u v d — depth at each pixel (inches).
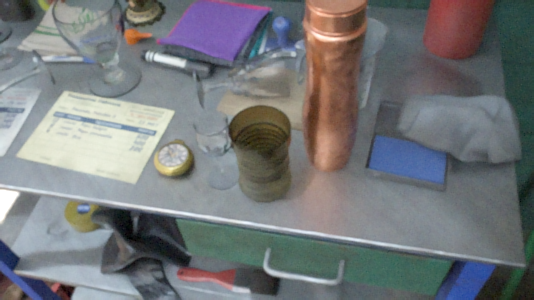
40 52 36.49
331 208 26.25
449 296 29.36
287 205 26.60
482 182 26.45
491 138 27.40
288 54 33.62
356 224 25.53
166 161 28.15
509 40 37.37
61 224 47.22
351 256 28.10
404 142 27.88
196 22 35.36
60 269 44.27
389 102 30.18
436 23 31.23
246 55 33.18
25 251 45.71
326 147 25.48
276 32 32.63
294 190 27.16
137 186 28.24
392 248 24.79
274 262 30.97
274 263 31.08
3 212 72.81
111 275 43.47
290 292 41.09
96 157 29.80
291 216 26.15
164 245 42.78
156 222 43.66
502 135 27.35
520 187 50.41
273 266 31.47
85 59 35.28
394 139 28.07
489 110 29.24
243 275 41.71
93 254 44.90
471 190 26.20
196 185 27.93
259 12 35.26
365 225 25.45
